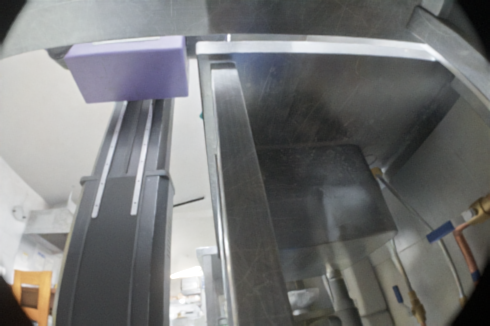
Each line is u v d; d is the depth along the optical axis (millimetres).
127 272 424
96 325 360
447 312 503
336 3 301
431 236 430
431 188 586
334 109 516
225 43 361
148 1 270
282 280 163
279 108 492
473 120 451
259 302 153
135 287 408
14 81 2203
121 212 502
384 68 444
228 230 185
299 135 569
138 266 433
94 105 2831
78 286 397
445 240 540
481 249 428
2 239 2611
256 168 225
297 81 445
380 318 729
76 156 3308
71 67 593
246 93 451
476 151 450
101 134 3193
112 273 420
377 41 744
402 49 403
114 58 599
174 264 8331
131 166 589
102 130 3151
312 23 321
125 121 695
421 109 553
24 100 2411
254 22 311
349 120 551
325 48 372
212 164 612
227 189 209
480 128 435
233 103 288
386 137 624
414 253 649
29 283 1151
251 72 417
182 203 5187
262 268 167
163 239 489
